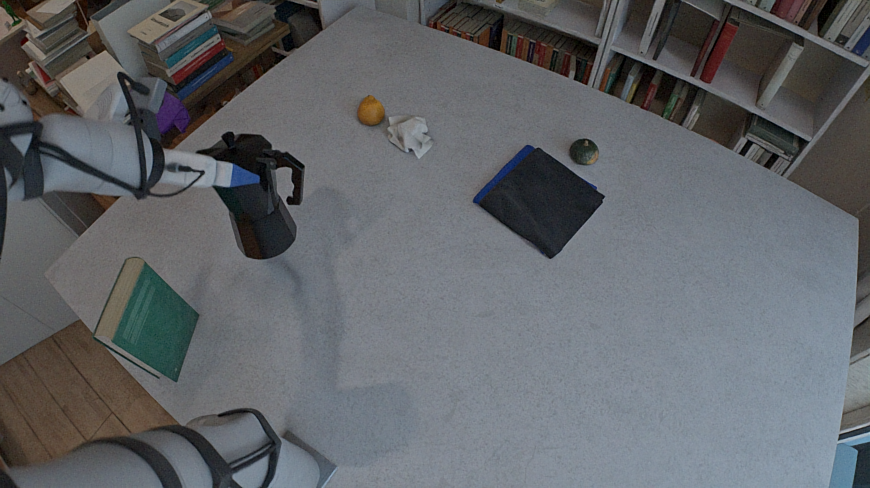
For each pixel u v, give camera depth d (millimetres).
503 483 735
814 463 716
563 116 1205
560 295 923
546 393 817
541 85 1275
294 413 800
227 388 823
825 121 1111
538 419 792
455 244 990
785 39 1142
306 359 855
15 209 1199
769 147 1295
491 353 860
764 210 1037
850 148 1300
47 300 1518
